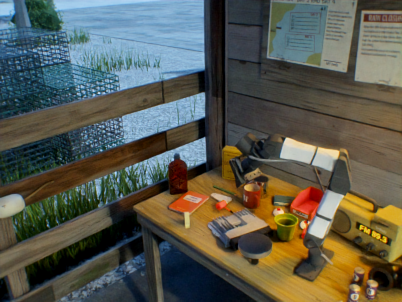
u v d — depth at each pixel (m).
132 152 2.334
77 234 2.237
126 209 2.430
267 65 2.019
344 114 1.812
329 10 1.699
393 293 1.382
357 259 1.547
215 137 2.485
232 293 2.447
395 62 1.571
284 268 1.514
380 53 1.602
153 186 2.528
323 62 1.793
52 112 1.929
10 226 1.983
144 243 2.050
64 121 1.985
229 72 2.237
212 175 2.212
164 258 2.763
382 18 1.555
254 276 1.480
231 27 2.127
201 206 1.927
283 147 1.353
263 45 1.999
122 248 2.502
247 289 1.514
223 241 1.662
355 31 1.648
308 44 1.819
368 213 1.562
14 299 2.106
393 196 1.765
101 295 2.465
